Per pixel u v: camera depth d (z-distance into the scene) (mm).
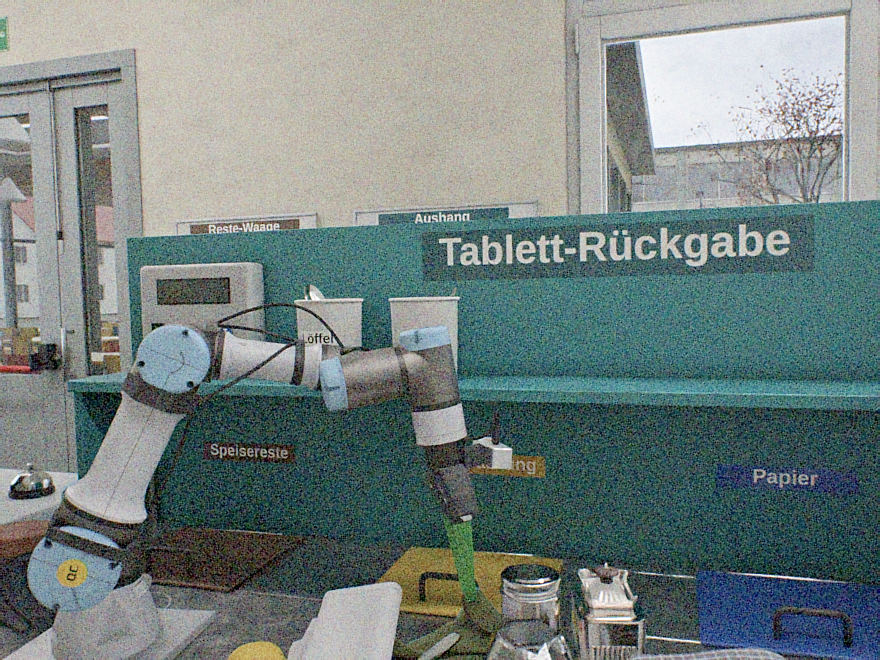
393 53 2772
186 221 3057
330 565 1240
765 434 1155
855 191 2382
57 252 3348
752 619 991
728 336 1163
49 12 3221
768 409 1152
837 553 1135
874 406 957
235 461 1441
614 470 1227
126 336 3262
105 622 910
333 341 1220
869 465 1115
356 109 2829
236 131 2986
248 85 2958
